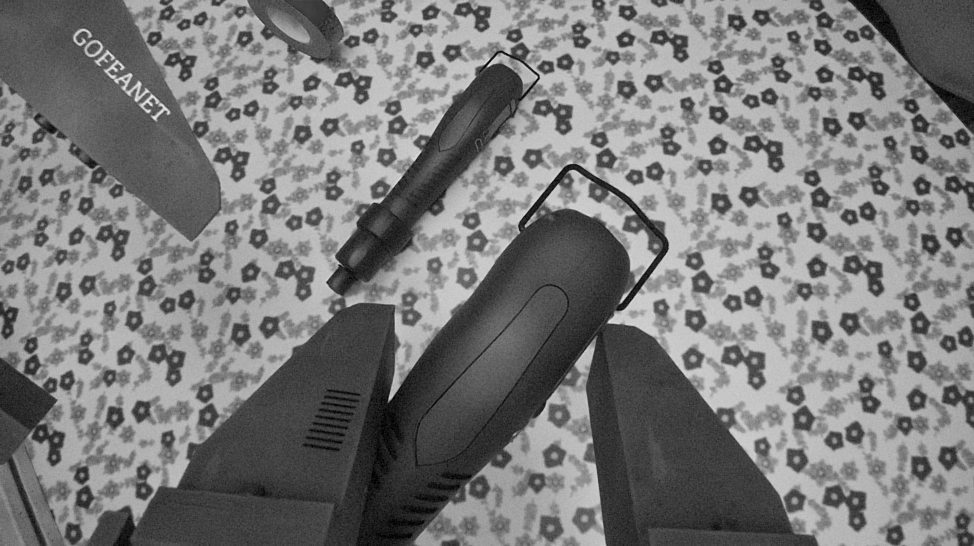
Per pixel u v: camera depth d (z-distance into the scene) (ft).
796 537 0.372
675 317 1.392
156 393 1.423
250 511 0.358
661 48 1.580
